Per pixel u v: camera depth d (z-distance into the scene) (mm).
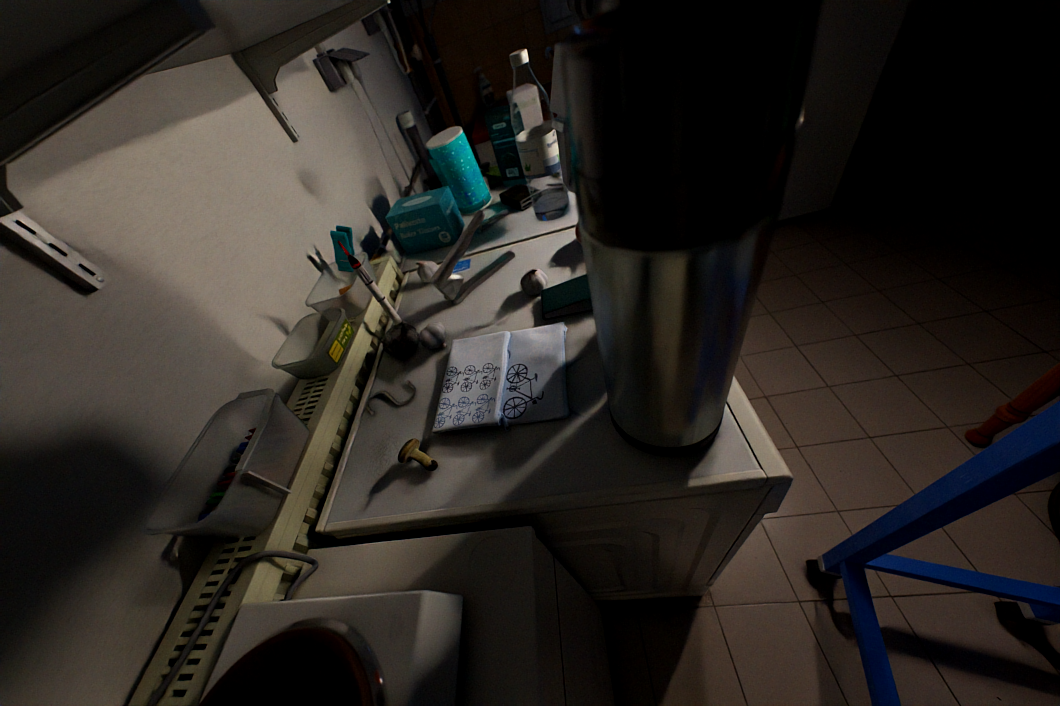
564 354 520
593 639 671
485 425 478
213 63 582
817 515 992
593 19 178
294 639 296
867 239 1611
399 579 380
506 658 310
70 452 336
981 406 1054
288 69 764
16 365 315
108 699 326
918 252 1484
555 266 694
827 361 1281
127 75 239
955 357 1166
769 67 139
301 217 707
